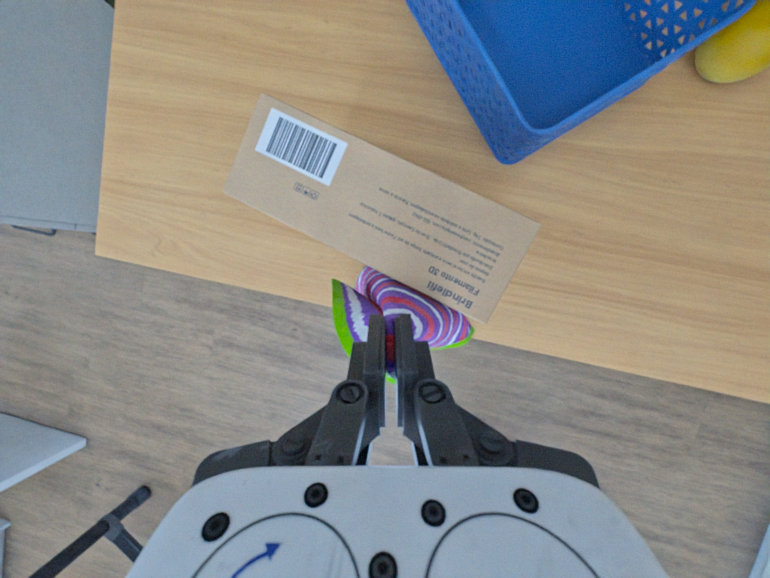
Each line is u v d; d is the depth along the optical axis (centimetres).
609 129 36.9
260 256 44.3
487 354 128.2
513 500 6.3
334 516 6.1
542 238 39.0
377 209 20.8
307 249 43.3
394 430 136.8
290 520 6.0
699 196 36.3
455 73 36.4
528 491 6.4
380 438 138.0
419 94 39.4
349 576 5.2
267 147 21.4
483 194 39.5
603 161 37.3
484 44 37.3
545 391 126.5
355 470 7.0
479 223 20.0
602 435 125.2
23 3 63.7
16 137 66.9
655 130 36.3
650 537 126.5
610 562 5.4
